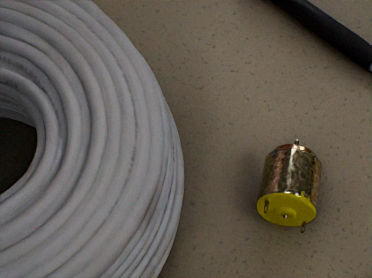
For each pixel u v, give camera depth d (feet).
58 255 1.148
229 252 1.341
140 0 1.587
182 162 1.333
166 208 1.274
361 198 1.381
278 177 1.315
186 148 1.433
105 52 1.298
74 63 1.286
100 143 1.218
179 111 1.468
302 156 1.330
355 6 1.568
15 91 1.310
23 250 1.143
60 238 1.152
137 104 1.261
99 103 1.250
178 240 1.353
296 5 1.532
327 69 1.503
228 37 1.541
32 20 1.322
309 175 1.321
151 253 1.243
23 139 1.449
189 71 1.507
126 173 1.207
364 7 1.566
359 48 1.482
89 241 1.159
